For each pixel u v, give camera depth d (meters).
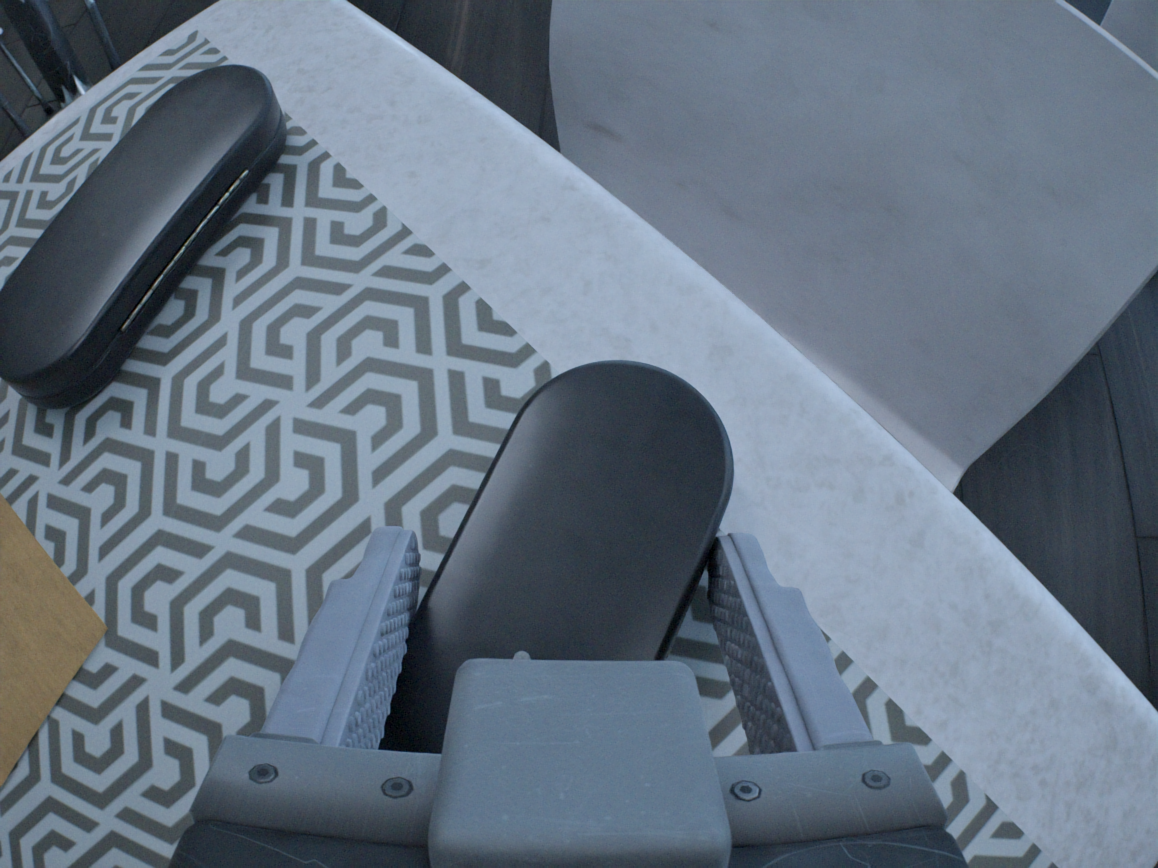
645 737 0.092
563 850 0.076
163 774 0.217
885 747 0.120
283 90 0.331
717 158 0.558
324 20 0.351
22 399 0.271
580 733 0.093
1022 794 0.208
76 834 0.207
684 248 0.664
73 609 0.236
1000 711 0.219
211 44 0.350
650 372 0.233
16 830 0.205
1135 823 0.199
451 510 0.250
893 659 0.228
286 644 0.234
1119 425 1.079
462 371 0.269
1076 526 1.019
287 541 0.247
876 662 0.228
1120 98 0.331
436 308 0.279
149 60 0.351
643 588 0.208
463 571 0.211
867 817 0.105
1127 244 0.367
